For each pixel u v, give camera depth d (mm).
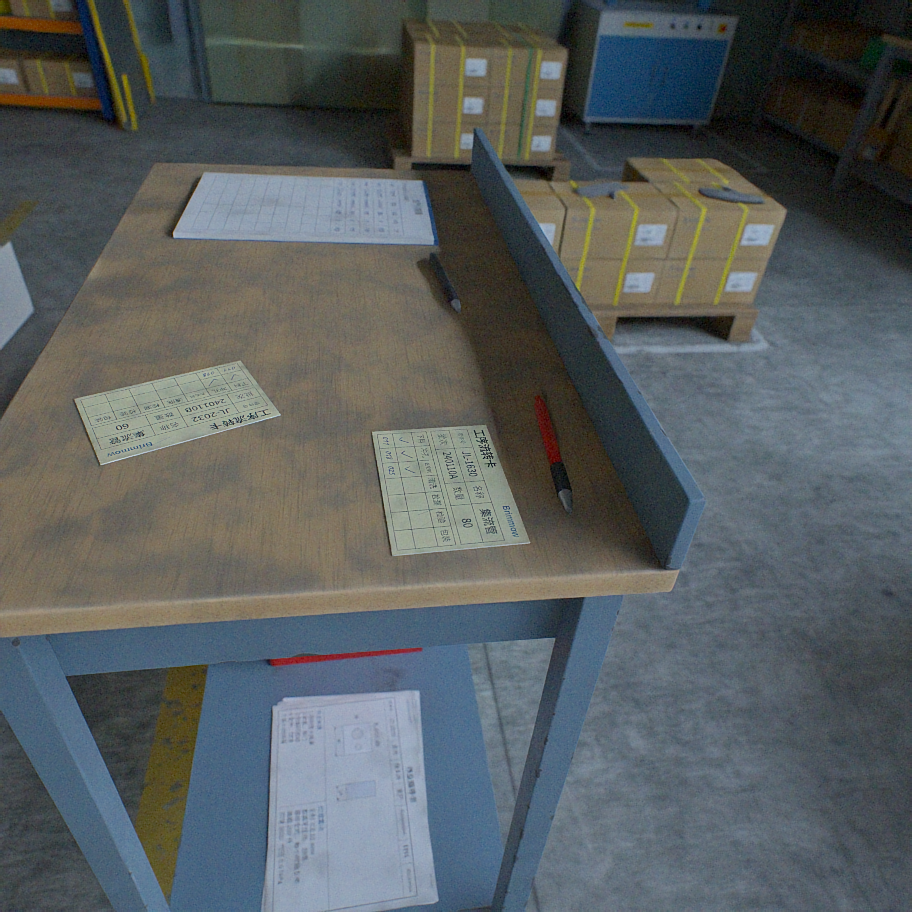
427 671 1156
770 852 1277
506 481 507
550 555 454
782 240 3650
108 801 590
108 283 707
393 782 1009
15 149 3981
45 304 2655
